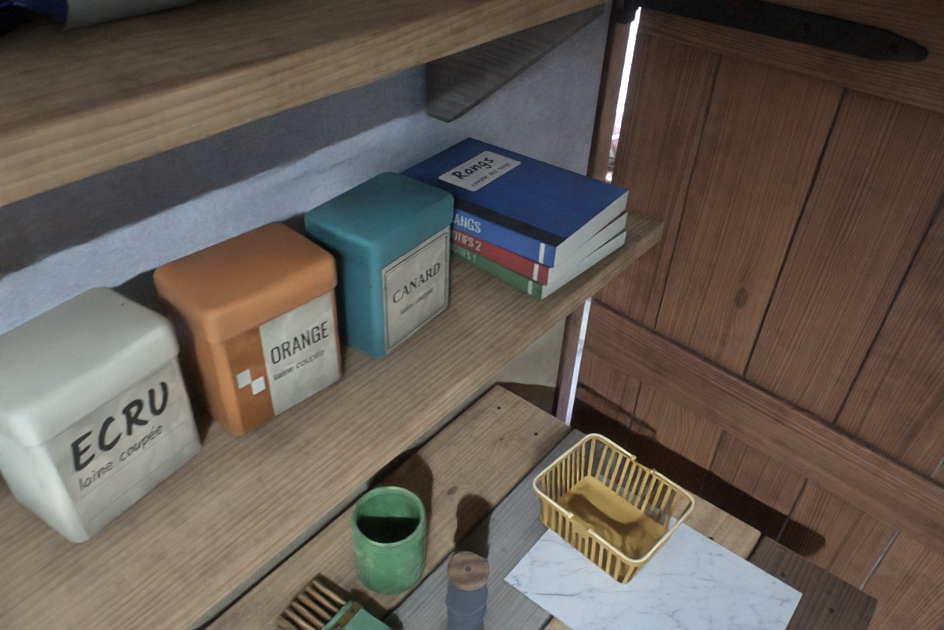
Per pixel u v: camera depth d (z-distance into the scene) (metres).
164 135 0.301
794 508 1.185
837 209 0.933
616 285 1.255
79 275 0.557
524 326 0.666
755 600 0.891
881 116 0.852
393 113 0.757
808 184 0.947
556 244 0.664
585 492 1.012
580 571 0.915
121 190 0.556
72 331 0.449
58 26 0.355
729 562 0.934
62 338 0.444
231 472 0.517
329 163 0.715
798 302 1.027
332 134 0.702
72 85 0.293
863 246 0.930
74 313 0.464
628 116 1.096
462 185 0.752
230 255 0.525
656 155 1.090
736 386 1.146
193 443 0.519
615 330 1.282
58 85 0.292
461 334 0.654
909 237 0.886
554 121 1.026
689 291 1.152
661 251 1.157
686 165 1.061
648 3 0.978
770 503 1.216
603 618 0.865
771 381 1.114
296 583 0.890
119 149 0.288
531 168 0.790
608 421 1.418
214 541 0.471
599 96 1.113
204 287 0.492
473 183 0.756
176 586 0.444
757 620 0.870
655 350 1.235
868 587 1.146
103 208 0.550
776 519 1.222
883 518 1.058
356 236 0.554
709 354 1.176
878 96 0.845
